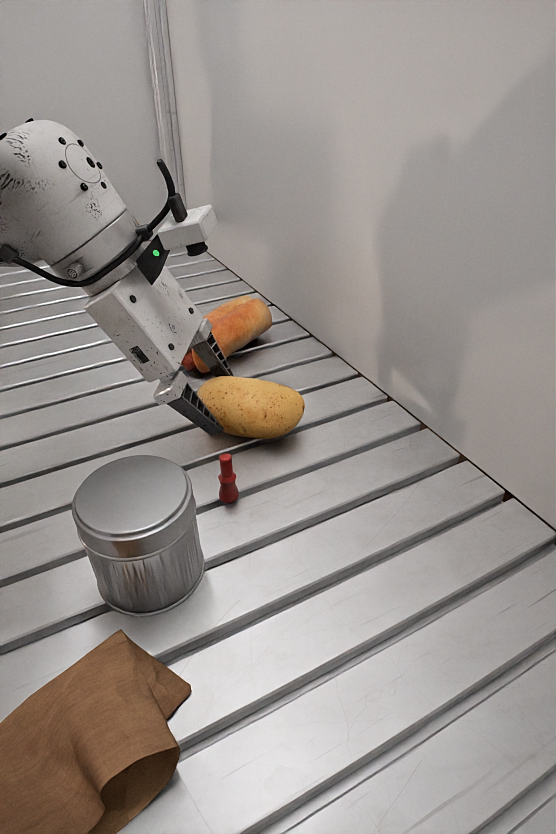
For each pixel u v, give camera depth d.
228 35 0.643
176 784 0.265
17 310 0.750
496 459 0.443
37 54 0.768
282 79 0.565
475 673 0.313
